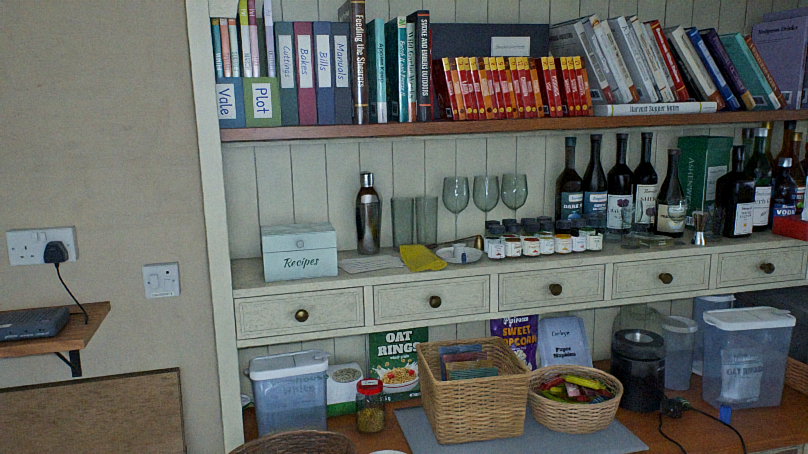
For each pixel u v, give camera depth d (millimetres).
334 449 1529
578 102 1586
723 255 1691
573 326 1895
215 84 1296
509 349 1651
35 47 1461
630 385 1658
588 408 1516
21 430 1569
